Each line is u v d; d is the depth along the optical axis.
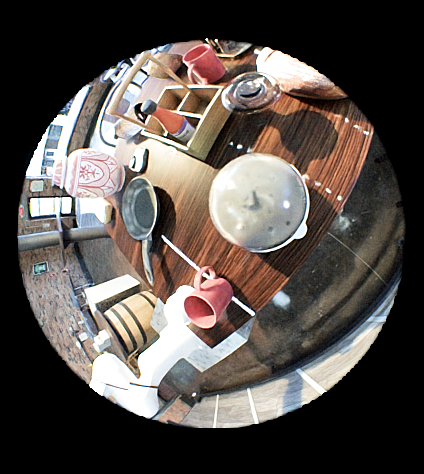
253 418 0.674
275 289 0.269
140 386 0.242
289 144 0.219
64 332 2.248
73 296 3.068
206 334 0.383
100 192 0.413
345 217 0.788
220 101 0.217
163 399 3.532
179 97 0.297
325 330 0.903
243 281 0.303
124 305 1.384
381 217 0.619
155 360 0.334
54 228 3.710
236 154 0.273
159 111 0.188
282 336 1.117
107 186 0.419
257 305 0.293
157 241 0.427
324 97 0.145
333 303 0.872
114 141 2.200
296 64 0.110
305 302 0.997
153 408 0.198
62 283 3.393
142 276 0.503
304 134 0.201
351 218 0.764
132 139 0.448
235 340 0.404
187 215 0.356
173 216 0.380
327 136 0.179
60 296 3.001
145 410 0.179
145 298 1.595
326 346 0.748
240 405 1.022
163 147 0.370
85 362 2.000
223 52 0.204
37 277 2.718
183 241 0.373
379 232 0.641
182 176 0.348
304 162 0.212
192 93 0.246
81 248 4.371
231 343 0.414
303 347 1.010
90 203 3.135
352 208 0.750
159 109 0.185
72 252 4.687
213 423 0.884
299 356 1.030
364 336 0.549
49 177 2.750
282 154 0.229
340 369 0.522
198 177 0.325
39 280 2.720
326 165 0.193
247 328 0.432
